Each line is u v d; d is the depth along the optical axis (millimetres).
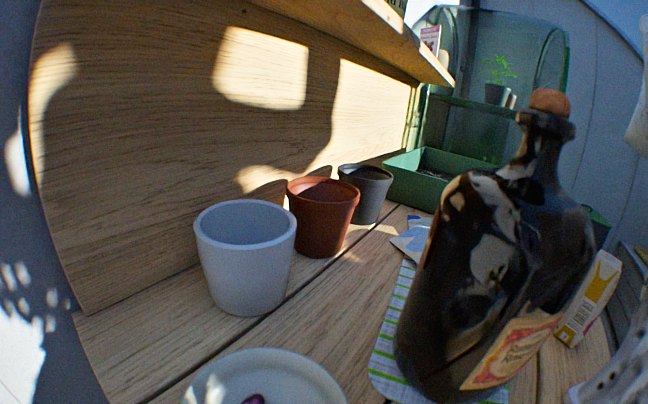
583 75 1244
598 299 156
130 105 166
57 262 156
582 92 1292
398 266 316
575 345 180
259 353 155
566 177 1539
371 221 411
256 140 295
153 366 150
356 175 450
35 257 135
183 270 259
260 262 190
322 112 387
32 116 100
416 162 745
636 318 67
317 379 147
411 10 627
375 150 610
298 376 154
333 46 355
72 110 127
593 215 1257
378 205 399
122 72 151
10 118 94
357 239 372
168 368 153
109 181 169
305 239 303
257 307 212
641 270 854
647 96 78
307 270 292
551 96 101
